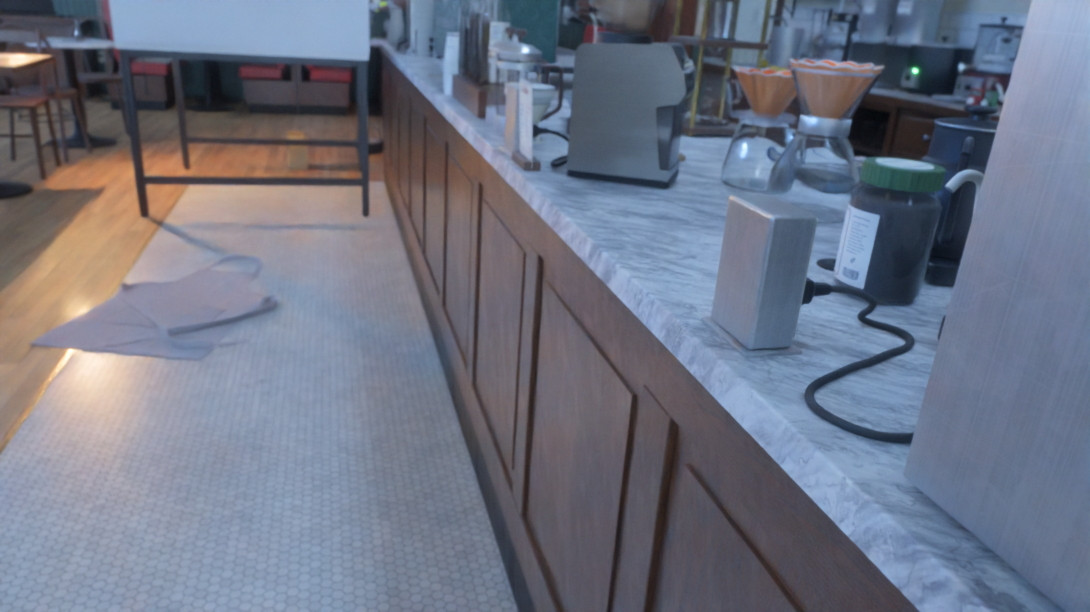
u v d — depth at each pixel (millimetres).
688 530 818
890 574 486
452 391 2486
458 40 2573
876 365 705
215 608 1604
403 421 2359
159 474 2028
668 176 1345
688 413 797
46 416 2259
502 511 1749
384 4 8533
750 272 697
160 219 4201
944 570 443
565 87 2992
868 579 513
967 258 456
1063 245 396
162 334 2794
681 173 1505
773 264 678
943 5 3999
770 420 615
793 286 692
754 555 690
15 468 2013
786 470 596
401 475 2092
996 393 439
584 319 1156
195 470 2055
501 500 1756
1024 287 419
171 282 3313
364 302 3252
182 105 5207
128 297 3136
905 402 638
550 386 1333
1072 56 387
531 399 1475
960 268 461
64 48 5657
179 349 2720
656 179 1353
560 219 1165
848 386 660
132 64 7486
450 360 2505
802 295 704
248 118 7617
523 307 1485
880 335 774
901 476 532
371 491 2016
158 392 2432
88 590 1629
